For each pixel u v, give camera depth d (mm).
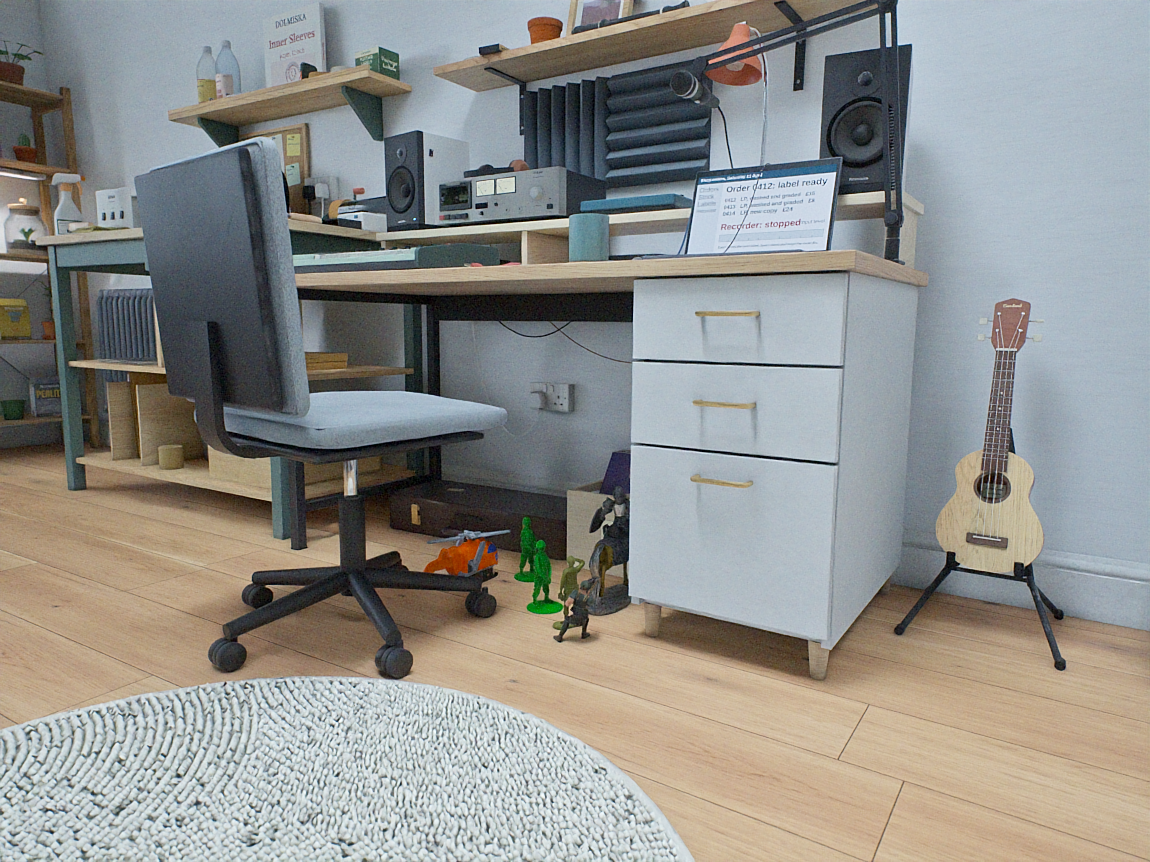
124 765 1105
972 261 1750
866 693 1334
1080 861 935
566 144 2246
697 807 1016
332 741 1147
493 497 2297
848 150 1593
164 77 3335
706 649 1502
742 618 1400
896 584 1895
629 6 2026
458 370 2614
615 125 2168
